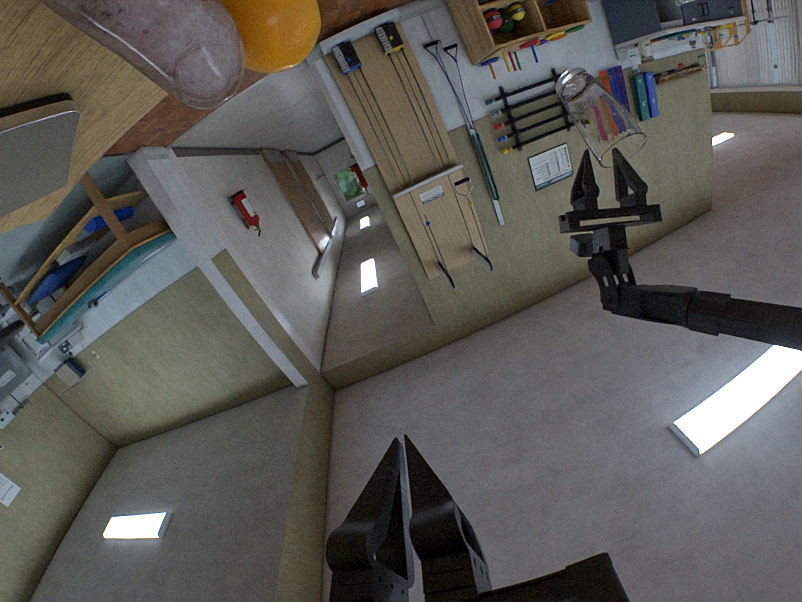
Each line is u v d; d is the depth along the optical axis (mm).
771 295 1447
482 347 2792
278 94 2348
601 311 2395
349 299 4393
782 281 1445
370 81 1852
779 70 2891
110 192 1960
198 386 3069
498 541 1358
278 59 175
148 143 1681
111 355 2773
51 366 2770
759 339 168
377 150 2091
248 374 3031
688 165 2307
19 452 2183
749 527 702
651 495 1129
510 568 1204
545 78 1920
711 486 963
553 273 2781
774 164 2433
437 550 84
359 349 3161
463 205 2344
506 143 2169
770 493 732
